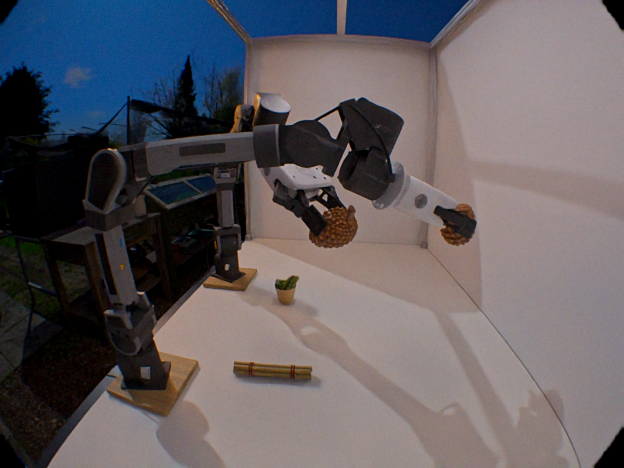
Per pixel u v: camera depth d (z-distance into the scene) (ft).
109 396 1.200
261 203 4.345
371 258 3.692
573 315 1.076
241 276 2.965
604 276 0.854
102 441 0.864
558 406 0.948
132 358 1.254
